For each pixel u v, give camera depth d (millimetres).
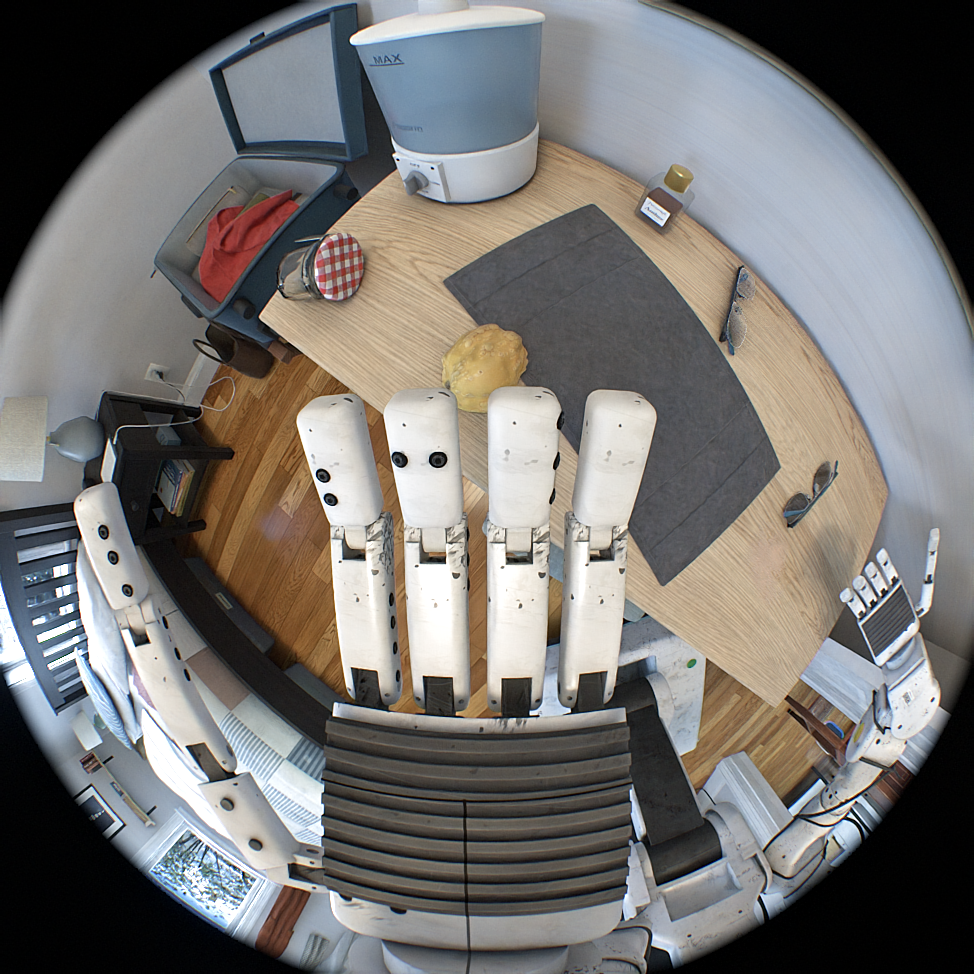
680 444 283
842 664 300
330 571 1098
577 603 77
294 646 1131
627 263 275
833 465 270
